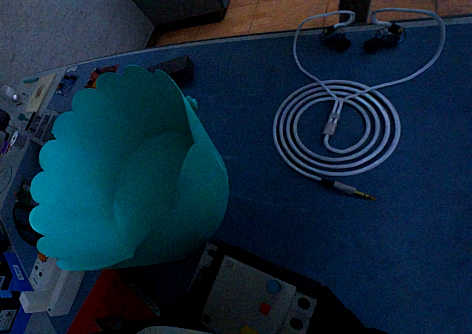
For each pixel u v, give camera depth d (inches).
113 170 12.53
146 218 10.38
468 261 3.46
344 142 6.11
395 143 5.05
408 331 3.72
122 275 9.23
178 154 10.58
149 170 11.45
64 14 48.93
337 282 5.02
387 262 4.44
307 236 5.97
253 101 8.97
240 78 9.81
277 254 6.36
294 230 6.29
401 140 5.04
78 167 11.19
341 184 5.65
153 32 68.05
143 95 9.18
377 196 5.07
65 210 9.92
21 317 13.12
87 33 54.04
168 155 10.97
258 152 8.09
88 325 10.01
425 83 4.96
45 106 26.43
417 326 3.65
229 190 8.37
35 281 12.35
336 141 6.28
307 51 7.92
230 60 10.56
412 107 5.05
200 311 4.41
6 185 26.12
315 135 6.81
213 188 6.52
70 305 11.19
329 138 6.46
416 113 4.95
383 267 4.46
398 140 5.03
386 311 4.11
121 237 10.92
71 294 11.17
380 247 4.65
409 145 4.88
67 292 10.92
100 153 11.81
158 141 11.85
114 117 10.85
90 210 10.97
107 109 10.42
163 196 10.23
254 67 9.47
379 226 4.82
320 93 6.99
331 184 5.85
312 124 7.00
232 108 9.58
